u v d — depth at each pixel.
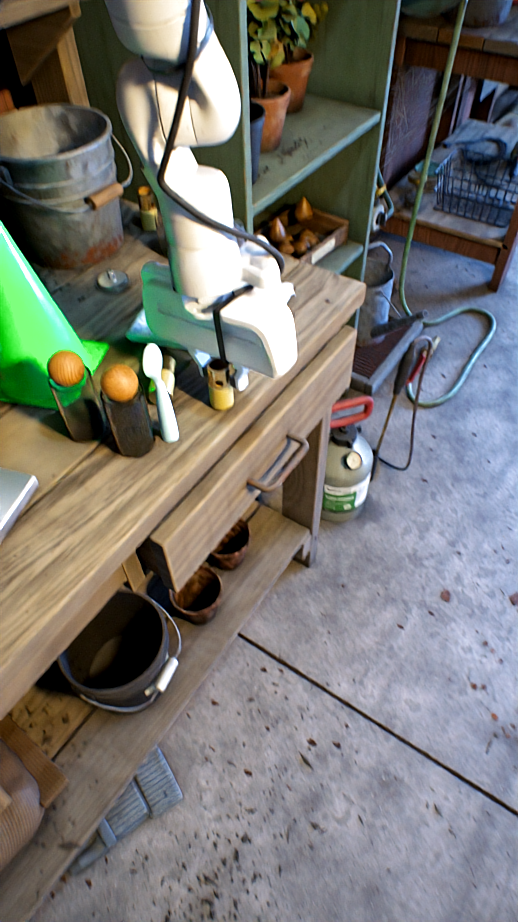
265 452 0.810
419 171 2.392
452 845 1.176
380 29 1.189
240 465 0.756
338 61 1.276
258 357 0.641
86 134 0.949
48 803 1.015
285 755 1.284
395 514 1.677
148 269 0.679
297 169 1.124
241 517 1.451
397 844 1.178
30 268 0.689
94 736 1.136
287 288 0.894
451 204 2.381
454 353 2.109
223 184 0.557
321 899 1.124
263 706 1.349
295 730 1.316
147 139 0.510
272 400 0.808
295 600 1.514
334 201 1.507
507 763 1.268
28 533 0.638
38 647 0.583
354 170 1.421
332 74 1.301
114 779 1.088
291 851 1.173
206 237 0.571
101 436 0.727
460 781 1.248
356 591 1.528
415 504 1.698
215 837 1.190
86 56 0.992
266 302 0.624
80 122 0.939
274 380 0.787
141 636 1.248
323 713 1.338
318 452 1.200
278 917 1.108
